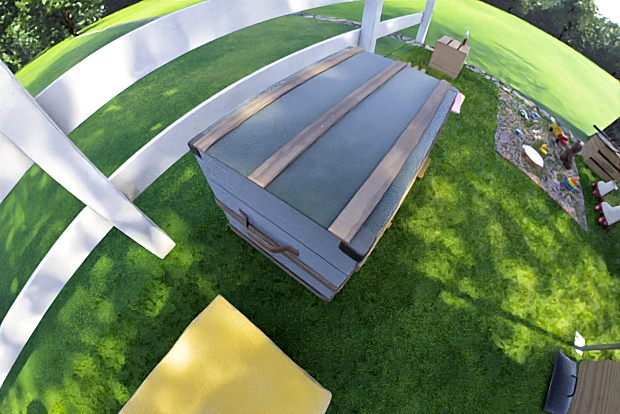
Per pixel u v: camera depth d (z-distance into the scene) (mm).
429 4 1405
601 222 769
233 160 427
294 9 649
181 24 433
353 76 558
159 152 678
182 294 810
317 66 576
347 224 346
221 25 519
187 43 491
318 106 490
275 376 388
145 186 712
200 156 475
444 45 1286
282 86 527
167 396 414
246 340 448
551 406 440
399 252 828
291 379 376
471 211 893
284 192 387
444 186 953
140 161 637
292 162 415
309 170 404
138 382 675
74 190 429
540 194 906
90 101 394
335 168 404
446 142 1084
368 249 336
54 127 309
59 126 363
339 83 539
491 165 1016
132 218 645
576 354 528
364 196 366
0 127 209
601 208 786
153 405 403
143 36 385
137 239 710
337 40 977
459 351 647
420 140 433
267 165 405
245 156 429
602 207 778
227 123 469
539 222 838
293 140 430
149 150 641
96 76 366
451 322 707
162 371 439
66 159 371
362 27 1023
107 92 416
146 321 766
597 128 857
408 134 430
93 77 361
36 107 253
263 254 811
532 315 653
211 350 446
